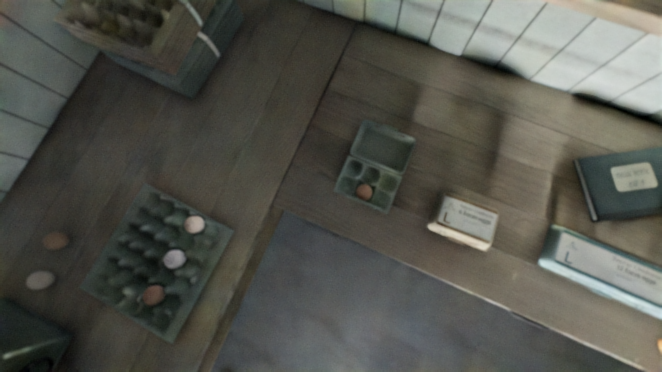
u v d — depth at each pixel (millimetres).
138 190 852
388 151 833
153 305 763
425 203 809
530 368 1413
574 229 778
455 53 910
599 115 842
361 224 804
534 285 752
